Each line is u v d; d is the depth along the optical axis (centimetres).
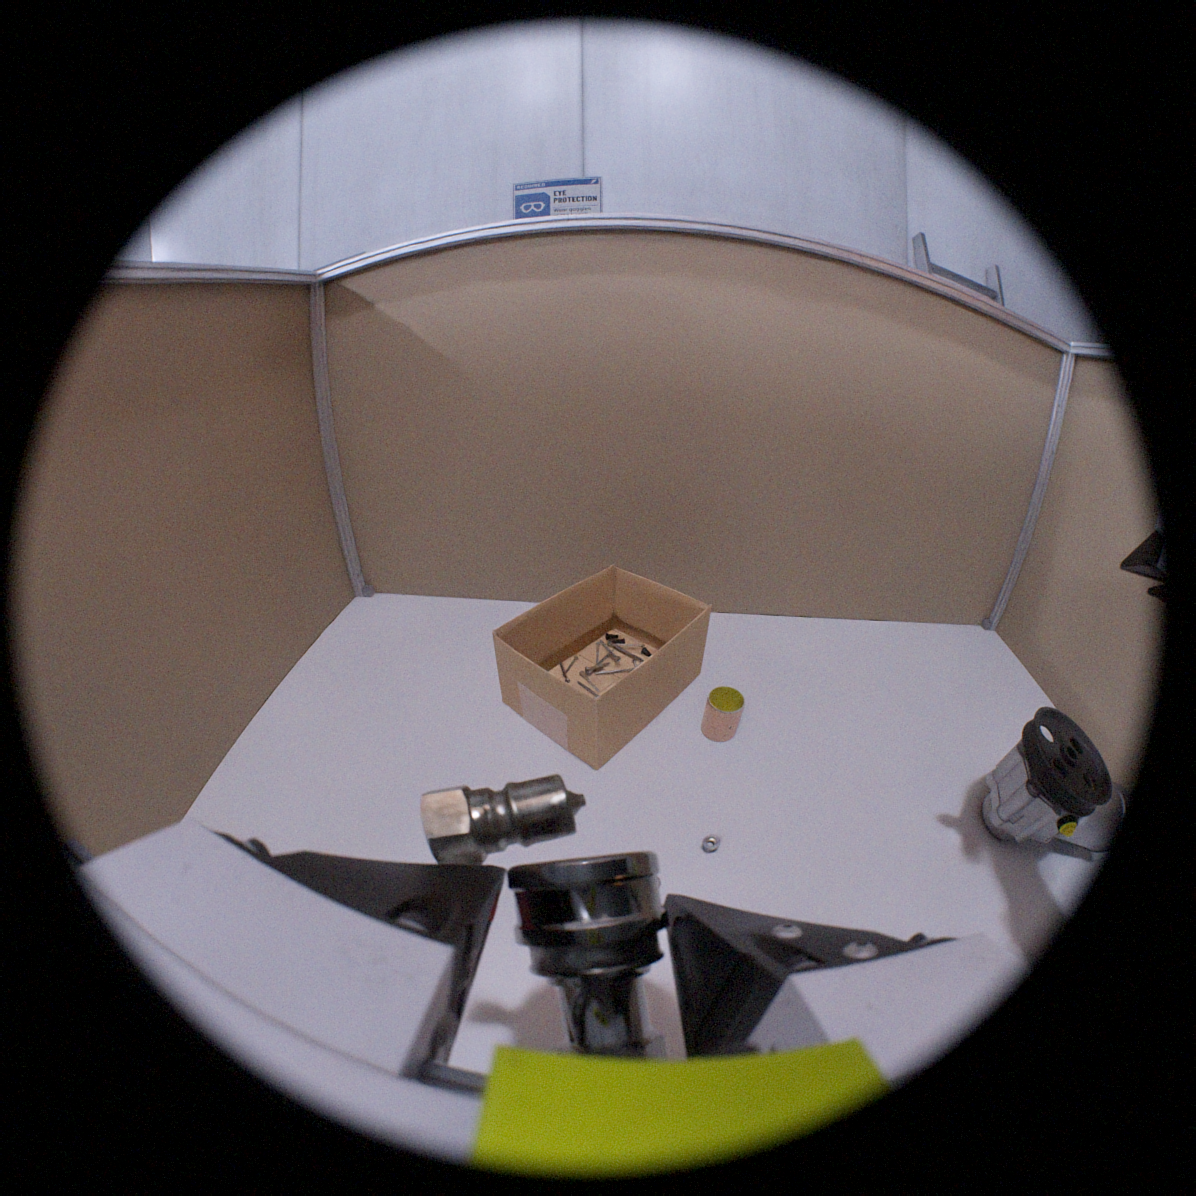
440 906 5.6
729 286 44.9
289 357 47.7
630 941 7.0
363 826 37.1
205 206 86.8
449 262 46.3
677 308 47.8
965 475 51.0
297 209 95.6
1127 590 28.7
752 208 92.8
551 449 60.5
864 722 48.0
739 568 66.5
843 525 60.1
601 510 64.5
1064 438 39.0
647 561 67.9
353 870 5.5
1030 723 27.3
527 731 50.1
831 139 70.0
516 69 67.4
